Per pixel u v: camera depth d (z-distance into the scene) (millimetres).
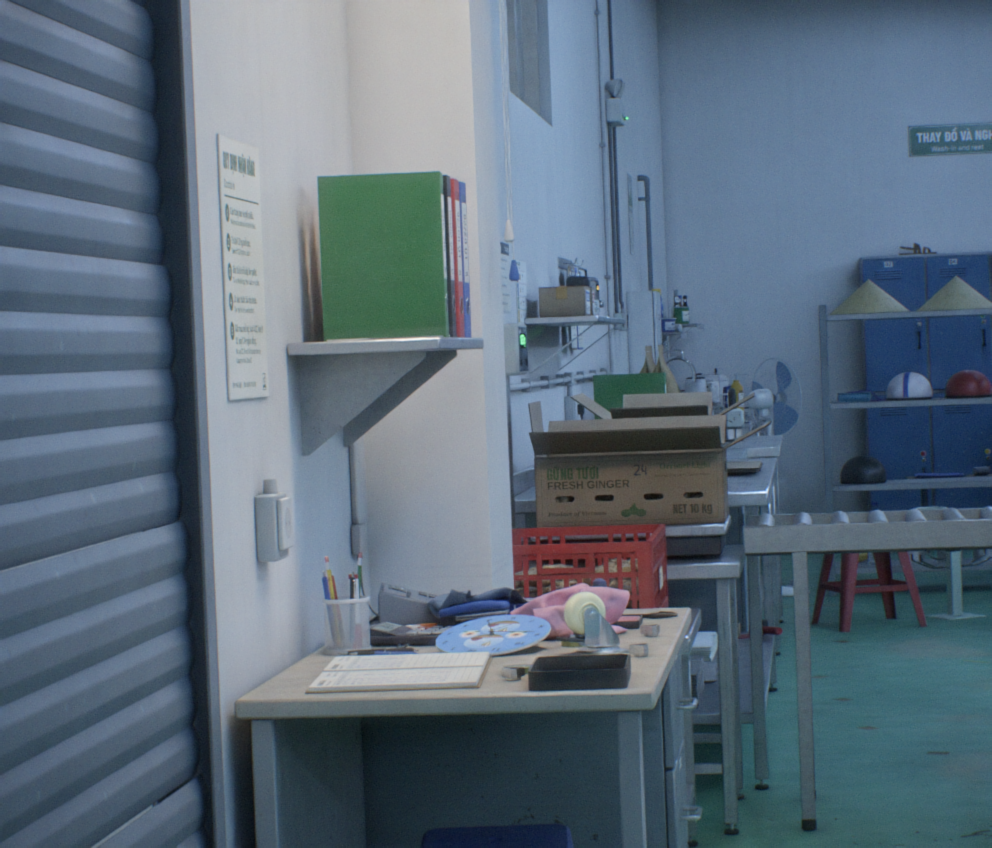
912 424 16636
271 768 4028
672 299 17249
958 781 7450
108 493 3235
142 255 3478
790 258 17154
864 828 6788
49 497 2996
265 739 4027
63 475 3033
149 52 3557
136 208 3465
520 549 6085
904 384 12993
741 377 17215
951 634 11140
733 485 7774
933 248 17049
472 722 4815
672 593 9687
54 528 2989
